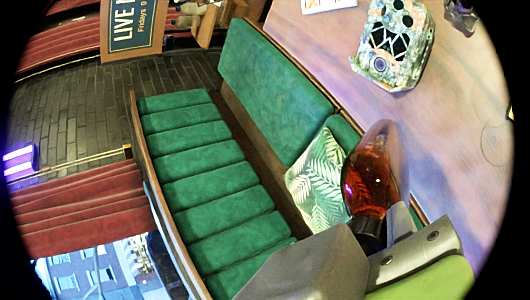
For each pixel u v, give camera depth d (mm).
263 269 67
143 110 1221
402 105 316
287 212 1195
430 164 290
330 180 737
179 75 1683
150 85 1518
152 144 1102
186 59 1850
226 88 1553
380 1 238
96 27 1571
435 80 255
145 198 904
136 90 1445
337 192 721
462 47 198
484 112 194
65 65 1363
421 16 197
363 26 332
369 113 373
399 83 258
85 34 1433
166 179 1022
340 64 397
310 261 54
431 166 289
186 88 1610
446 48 222
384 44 261
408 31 222
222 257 869
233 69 1264
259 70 1075
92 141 1088
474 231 218
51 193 716
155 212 985
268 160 1332
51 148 938
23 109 961
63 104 1145
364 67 297
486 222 198
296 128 962
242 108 1439
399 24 229
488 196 198
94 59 1515
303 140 950
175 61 1788
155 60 1723
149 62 1684
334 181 727
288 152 1038
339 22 369
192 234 893
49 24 1691
